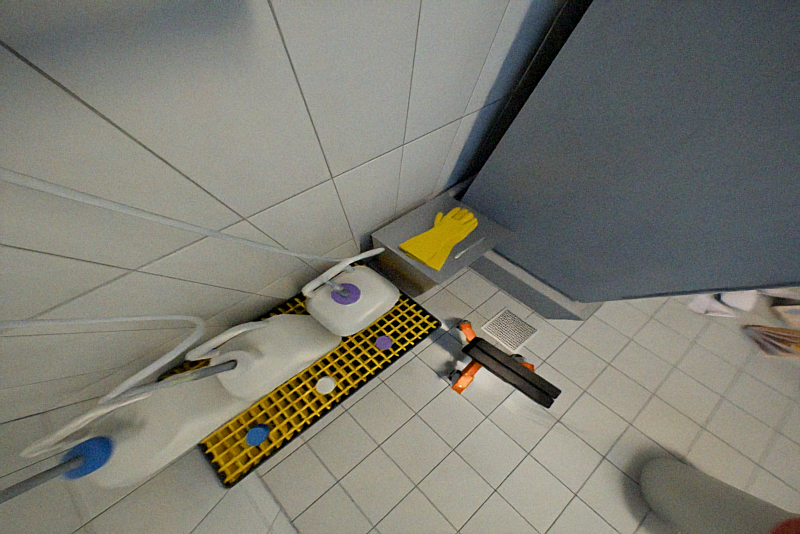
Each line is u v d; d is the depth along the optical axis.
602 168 0.350
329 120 0.246
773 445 0.625
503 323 0.774
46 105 0.129
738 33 0.201
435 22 0.223
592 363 0.719
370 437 0.633
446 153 0.479
